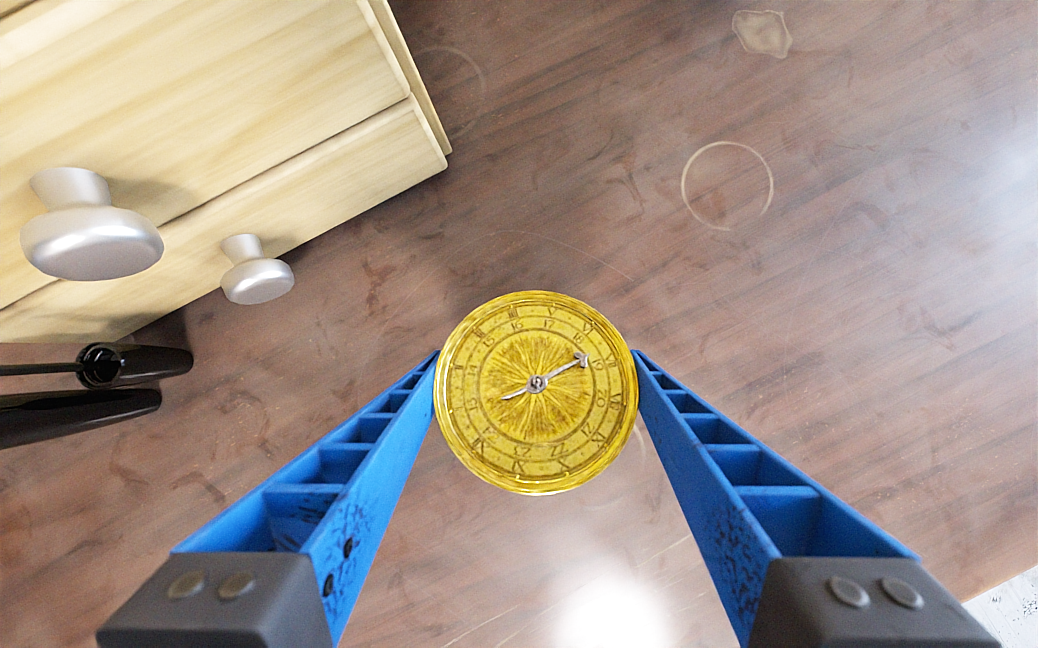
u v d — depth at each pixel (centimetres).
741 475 9.4
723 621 21.5
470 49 23.4
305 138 15.2
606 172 22.8
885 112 22.6
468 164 23.1
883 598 5.6
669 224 22.6
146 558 22.5
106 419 19.7
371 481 8.8
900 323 22.0
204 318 23.1
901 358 21.9
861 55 22.8
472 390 14.2
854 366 22.0
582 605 21.7
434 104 23.3
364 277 22.9
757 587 6.6
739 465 9.3
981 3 22.7
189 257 18.5
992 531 21.4
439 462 22.3
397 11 23.6
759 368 22.1
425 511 22.2
